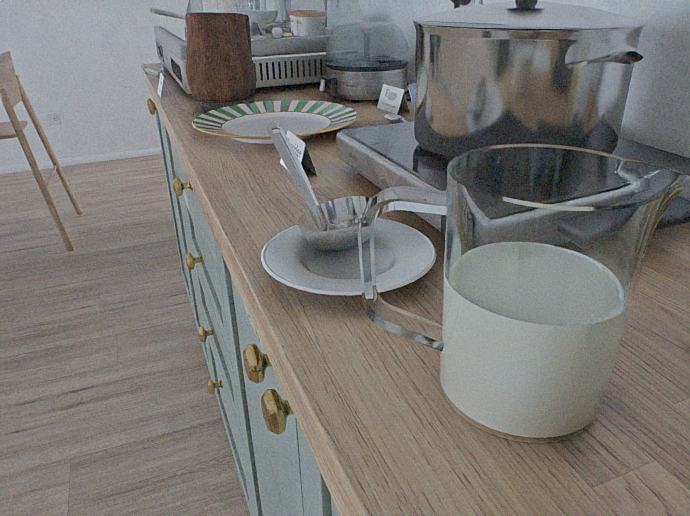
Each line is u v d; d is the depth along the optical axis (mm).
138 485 1356
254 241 515
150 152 4042
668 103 657
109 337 1942
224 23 951
